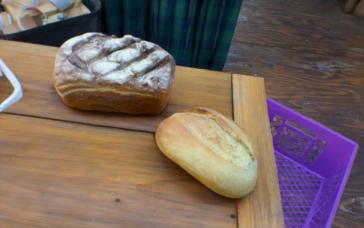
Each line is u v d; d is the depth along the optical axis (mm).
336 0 2544
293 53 1973
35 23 1127
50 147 436
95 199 395
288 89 1739
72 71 421
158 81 434
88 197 395
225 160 370
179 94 536
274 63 1881
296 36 2108
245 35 2044
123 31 1493
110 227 374
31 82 512
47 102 489
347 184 1367
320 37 2136
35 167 414
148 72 437
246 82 579
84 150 440
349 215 1268
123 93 443
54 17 1135
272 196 428
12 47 563
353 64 1974
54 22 1048
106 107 474
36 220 368
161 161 443
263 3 2355
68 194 395
